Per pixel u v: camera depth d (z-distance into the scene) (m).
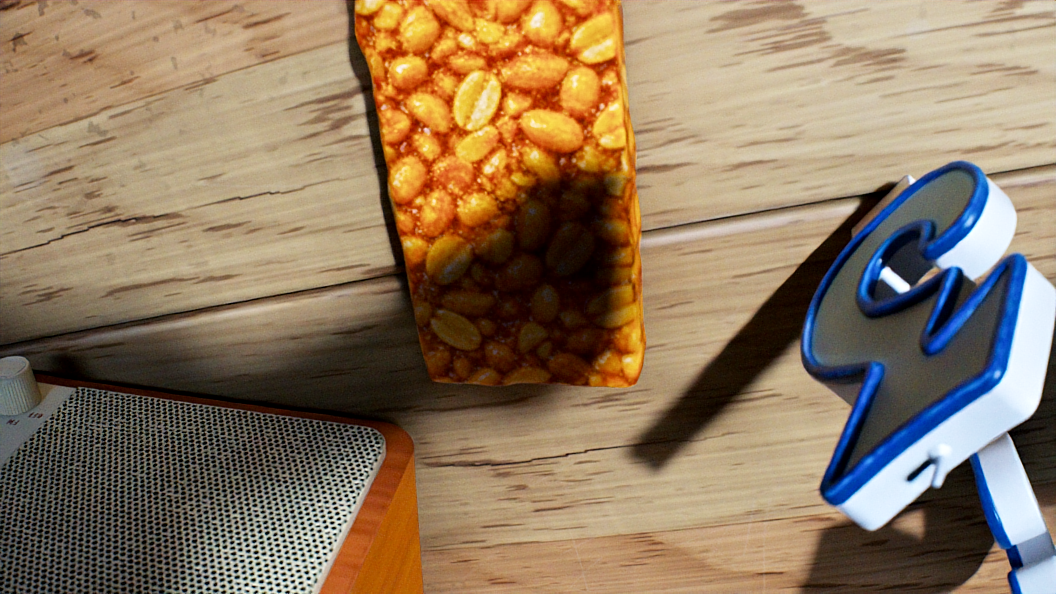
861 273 0.155
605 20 0.149
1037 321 0.112
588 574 0.227
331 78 0.178
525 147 0.162
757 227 0.177
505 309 0.178
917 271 0.151
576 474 0.212
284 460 0.190
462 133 0.163
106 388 0.215
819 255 0.177
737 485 0.206
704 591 0.223
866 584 0.213
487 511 0.223
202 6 0.175
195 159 0.192
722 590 0.221
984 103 0.157
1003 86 0.154
